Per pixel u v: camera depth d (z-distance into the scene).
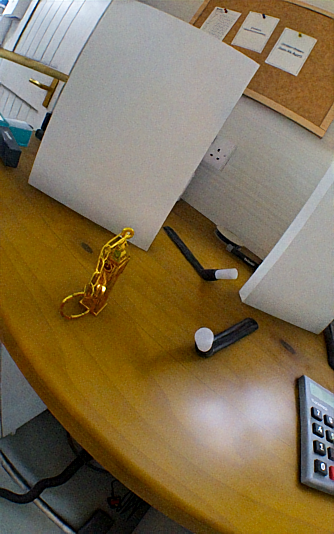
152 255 0.345
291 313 0.379
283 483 0.117
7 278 0.170
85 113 0.278
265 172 0.629
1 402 0.339
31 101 0.796
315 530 0.076
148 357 0.187
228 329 0.273
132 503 0.513
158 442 0.123
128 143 0.291
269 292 0.358
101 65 0.255
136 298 0.247
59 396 0.120
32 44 0.822
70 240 0.266
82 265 0.243
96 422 0.116
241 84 0.258
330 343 0.373
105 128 0.285
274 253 0.350
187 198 0.742
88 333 0.176
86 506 0.440
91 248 0.277
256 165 0.639
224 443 0.140
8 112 0.920
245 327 0.303
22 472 0.440
